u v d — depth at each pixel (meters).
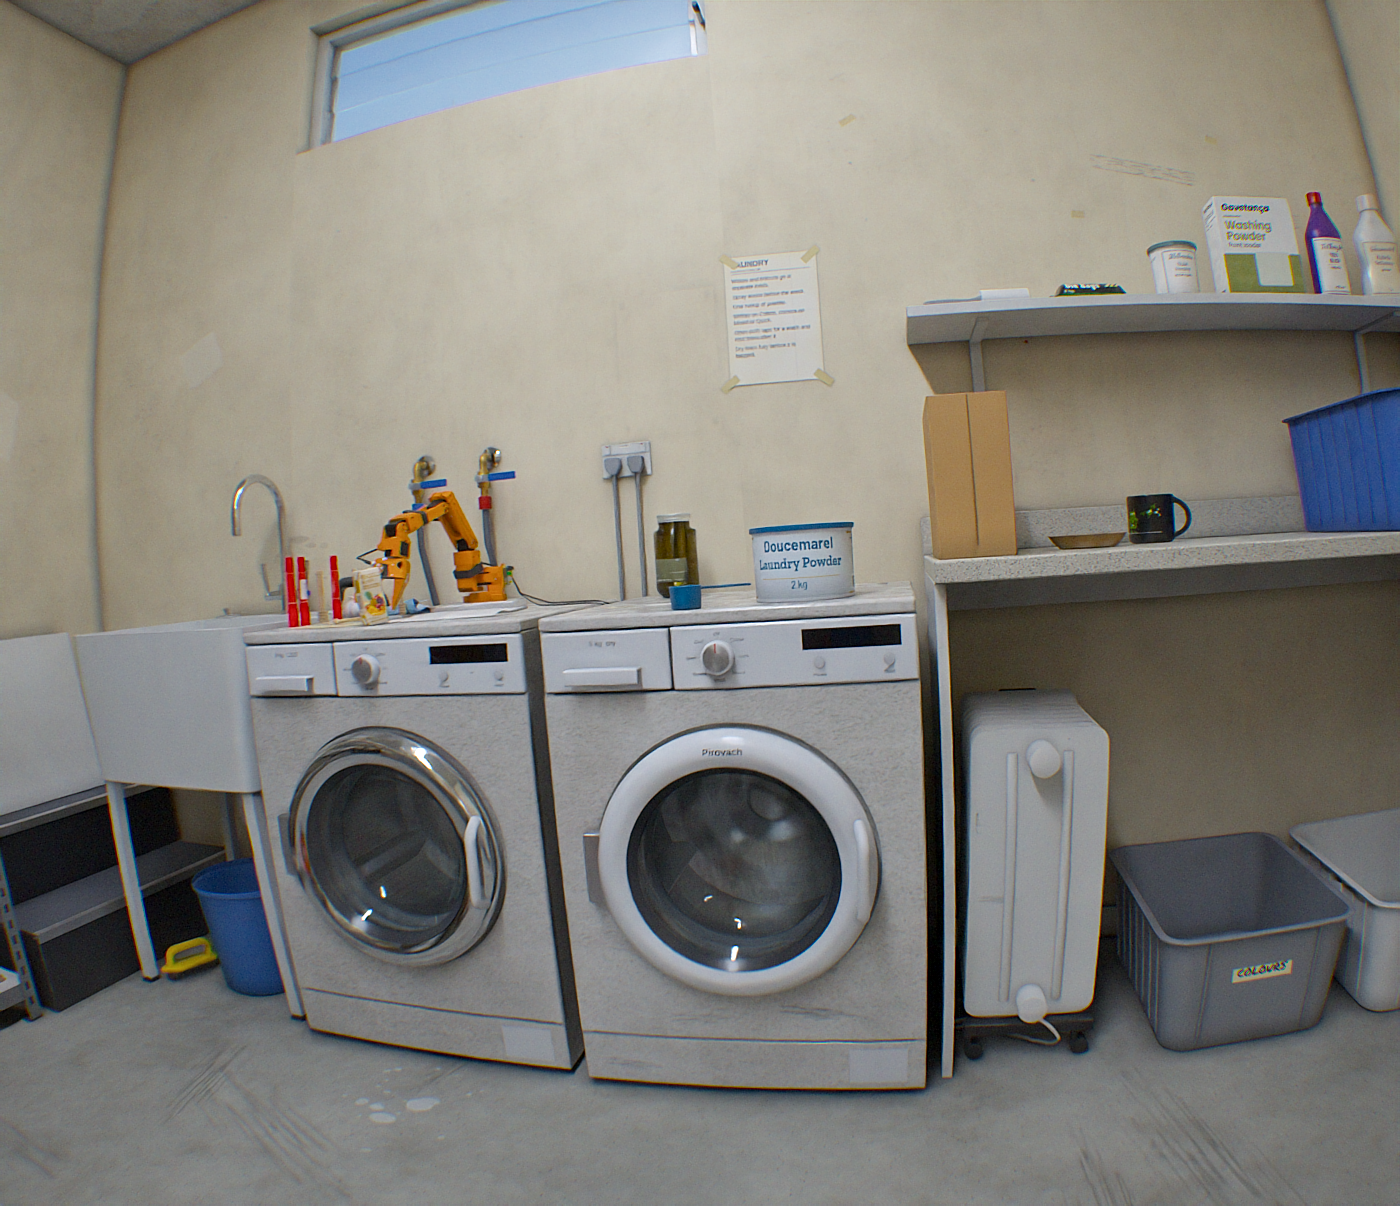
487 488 2.116
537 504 2.145
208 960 1.933
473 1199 1.148
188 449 2.360
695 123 2.025
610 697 1.458
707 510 2.065
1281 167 1.745
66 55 2.114
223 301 2.317
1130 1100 1.250
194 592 2.375
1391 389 1.216
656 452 2.082
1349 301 1.510
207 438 2.343
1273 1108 1.108
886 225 1.951
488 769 1.531
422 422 2.197
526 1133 1.343
